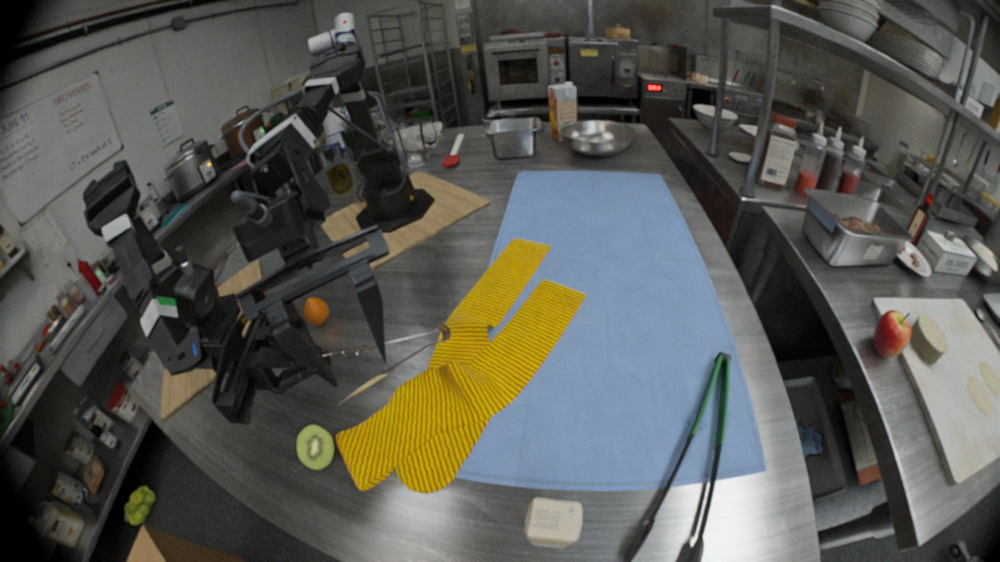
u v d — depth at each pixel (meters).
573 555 0.246
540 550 0.254
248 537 0.733
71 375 0.419
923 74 0.277
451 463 0.336
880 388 0.249
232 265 0.728
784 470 0.258
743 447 0.299
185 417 0.351
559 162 0.959
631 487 0.295
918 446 0.158
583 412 0.377
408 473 0.326
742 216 0.693
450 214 0.753
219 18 1.410
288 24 2.254
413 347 0.478
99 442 0.608
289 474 0.312
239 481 0.287
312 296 0.589
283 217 0.161
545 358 0.443
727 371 0.363
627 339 0.453
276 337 0.220
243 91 1.992
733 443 0.306
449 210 0.768
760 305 0.872
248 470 0.304
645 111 2.376
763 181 0.703
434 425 0.374
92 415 0.587
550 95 1.035
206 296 0.211
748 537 0.213
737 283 0.511
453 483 0.319
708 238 0.618
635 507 0.277
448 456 0.343
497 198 0.811
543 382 0.416
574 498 0.296
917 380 0.215
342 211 0.845
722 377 0.374
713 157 0.860
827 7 0.367
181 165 1.269
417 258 0.650
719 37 2.322
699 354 0.415
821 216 0.450
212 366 0.232
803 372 0.900
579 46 2.119
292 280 0.637
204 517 0.731
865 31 0.322
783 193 0.680
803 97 2.350
